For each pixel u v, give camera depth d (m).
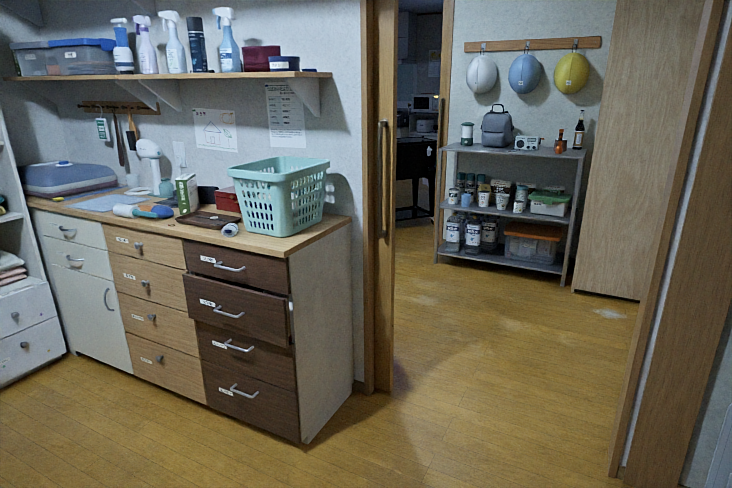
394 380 2.193
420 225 4.527
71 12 2.247
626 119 2.613
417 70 7.730
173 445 1.811
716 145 1.212
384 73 1.647
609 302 2.940
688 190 1.288
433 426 1.900
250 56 1.661
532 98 3.301
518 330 2.621
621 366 2.286
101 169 2.328
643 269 2.809
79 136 2.519
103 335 2.183
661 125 2.545
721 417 1.427
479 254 3.490
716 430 1.446
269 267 1.532
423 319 2.749
